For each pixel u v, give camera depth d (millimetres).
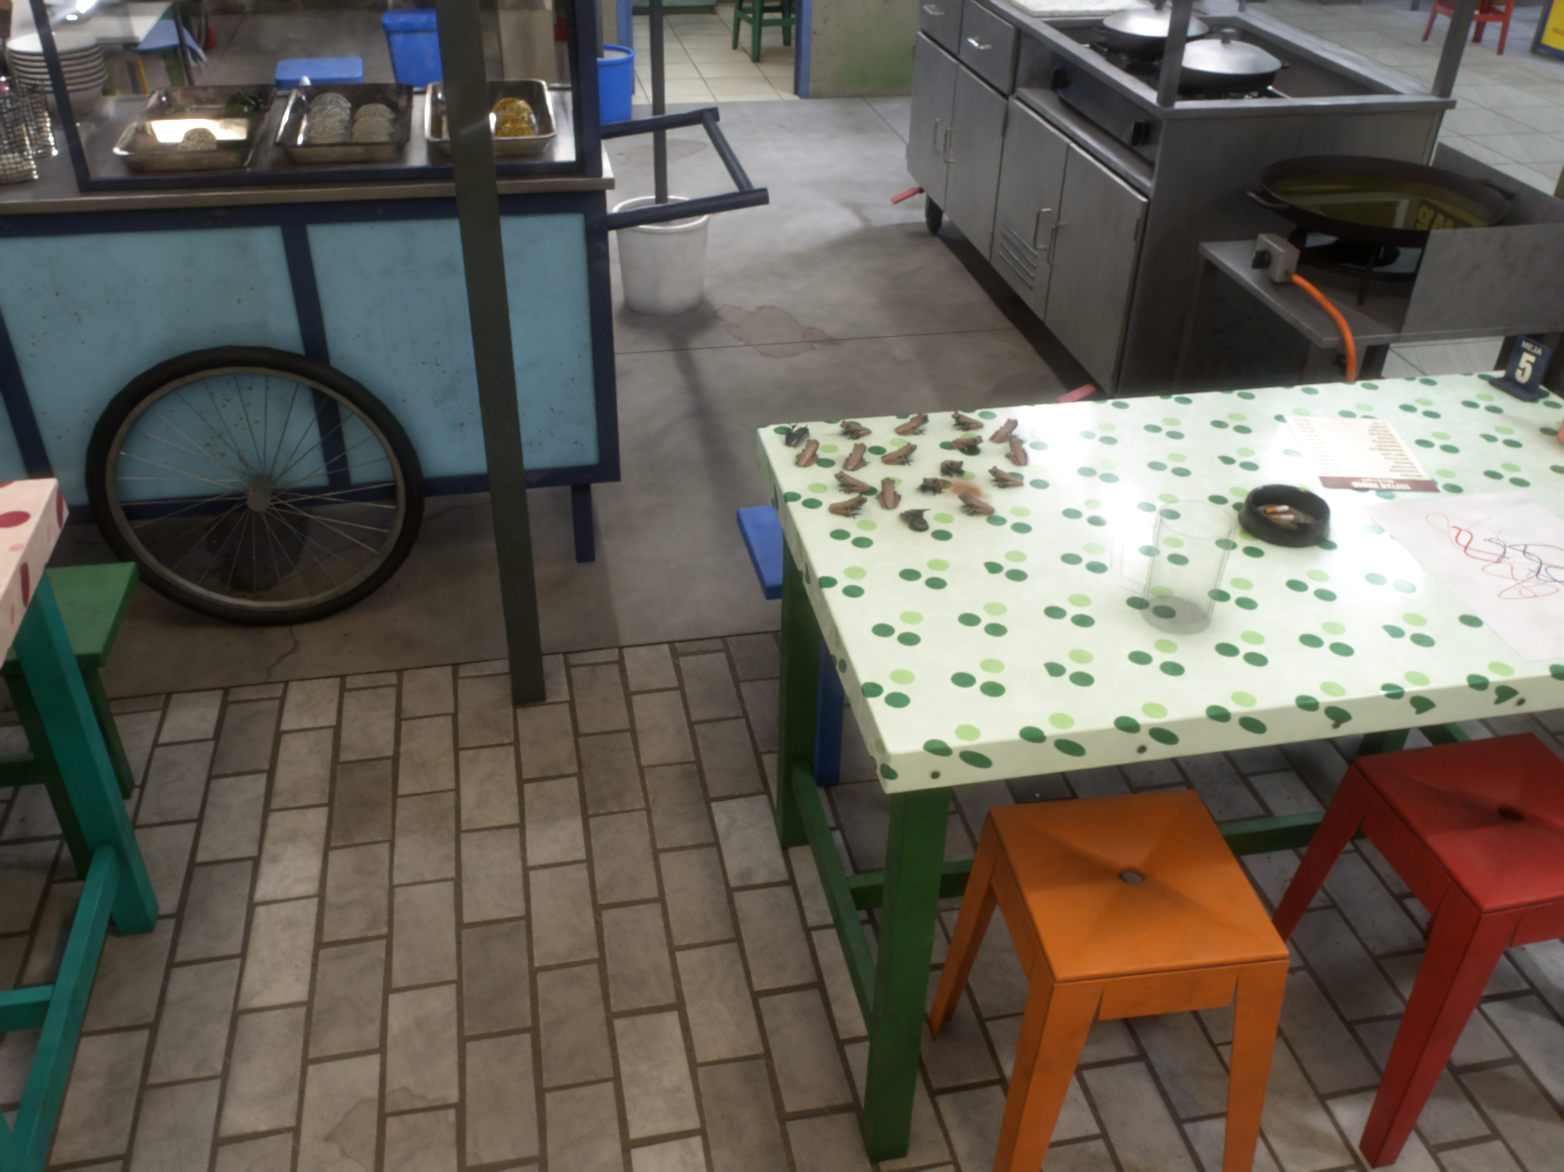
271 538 2989
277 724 2477
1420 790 1729
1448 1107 1868
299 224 2344
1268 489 1721
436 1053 1899
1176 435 1894
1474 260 2506
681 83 6323
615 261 4423
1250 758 2462
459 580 2872
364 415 2509
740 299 4183
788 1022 1958
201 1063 1876
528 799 2328
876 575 1583
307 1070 1873
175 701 2523
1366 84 3161
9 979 1986
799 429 1847
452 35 1875
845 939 1855
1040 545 1646
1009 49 3681
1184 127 2918
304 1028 1931
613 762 2411
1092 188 3252
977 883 1734
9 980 1985
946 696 1399
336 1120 1808
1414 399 2008
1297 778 2419
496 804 2315
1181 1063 1915
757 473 3284
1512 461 1854
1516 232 2491
